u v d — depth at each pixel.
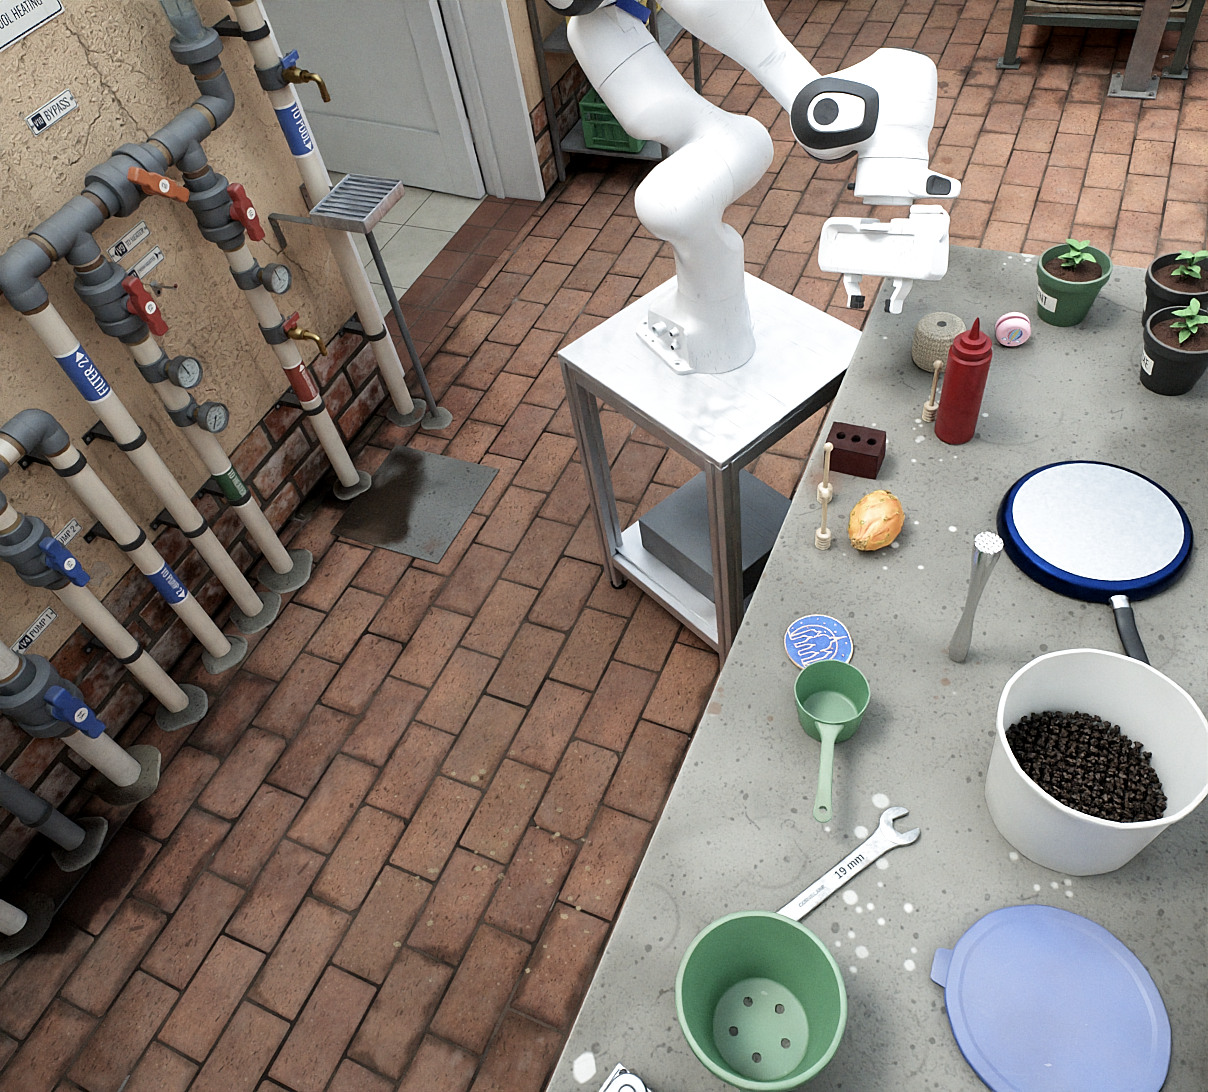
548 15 3.182
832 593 1.267
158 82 1.926
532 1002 1.757
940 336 1.445
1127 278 1.570
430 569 2.438
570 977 1.775
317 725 2.195
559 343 2.932
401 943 1.859
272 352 2.399
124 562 2.141
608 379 1.708
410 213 3.516
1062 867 0.993
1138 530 1.225
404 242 3.401
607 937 1.812
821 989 0.900
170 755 2.200
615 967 1.012
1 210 1.705
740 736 1.157
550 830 1.960
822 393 1.637
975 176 3.167
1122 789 1.003
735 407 1.619
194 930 1.933
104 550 2.084
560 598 2.323
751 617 1.261
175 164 1.917
